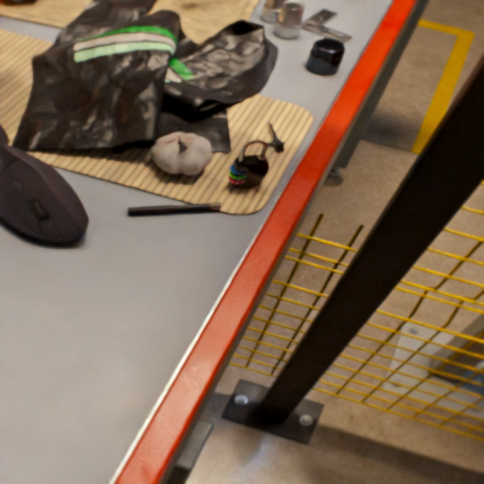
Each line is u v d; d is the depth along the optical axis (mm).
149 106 608
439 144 597
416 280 1685
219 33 751
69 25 730
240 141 647
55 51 672
